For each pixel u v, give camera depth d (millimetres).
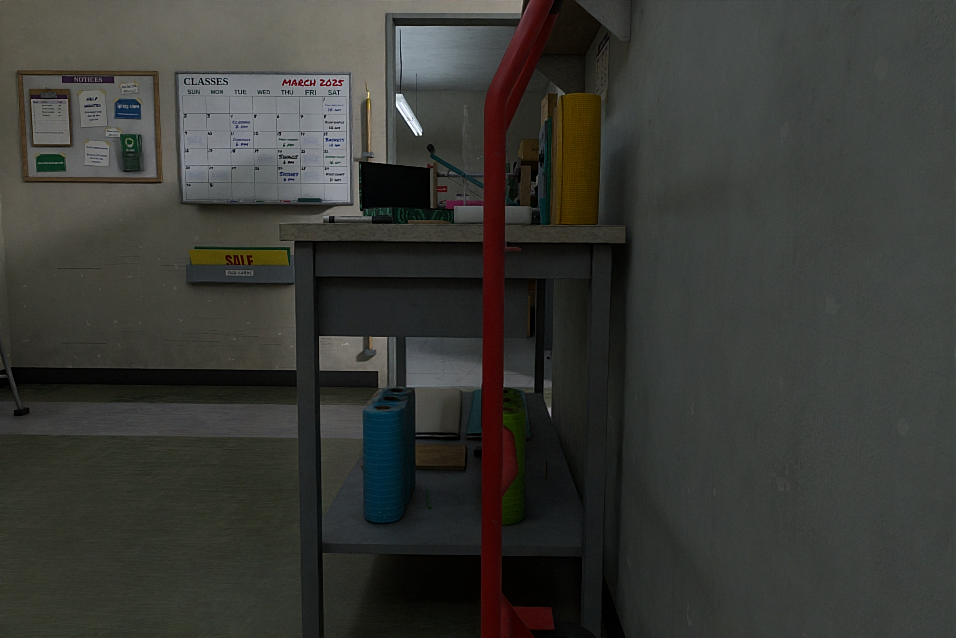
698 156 912
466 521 1557
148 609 1626
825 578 562
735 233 773
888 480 475
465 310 1390
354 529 1509
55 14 3889
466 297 1387
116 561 1866
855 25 524
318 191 3964
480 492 1737
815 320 583
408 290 1388
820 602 570
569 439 2281
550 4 746
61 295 4061
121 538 2009
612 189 1539
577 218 1331
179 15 3879
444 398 2683
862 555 507
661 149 1107
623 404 1392
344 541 1448
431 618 1597
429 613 1618
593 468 1380
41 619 1580
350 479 1823
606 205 1615
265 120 3926
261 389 4016
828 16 566
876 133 494
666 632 1048
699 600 889
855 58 523
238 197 3975
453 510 1619
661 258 1100
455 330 1395
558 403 2638
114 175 3972
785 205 644
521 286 1383
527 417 2423
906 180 458
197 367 4095
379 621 1583
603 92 1664
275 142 3938
